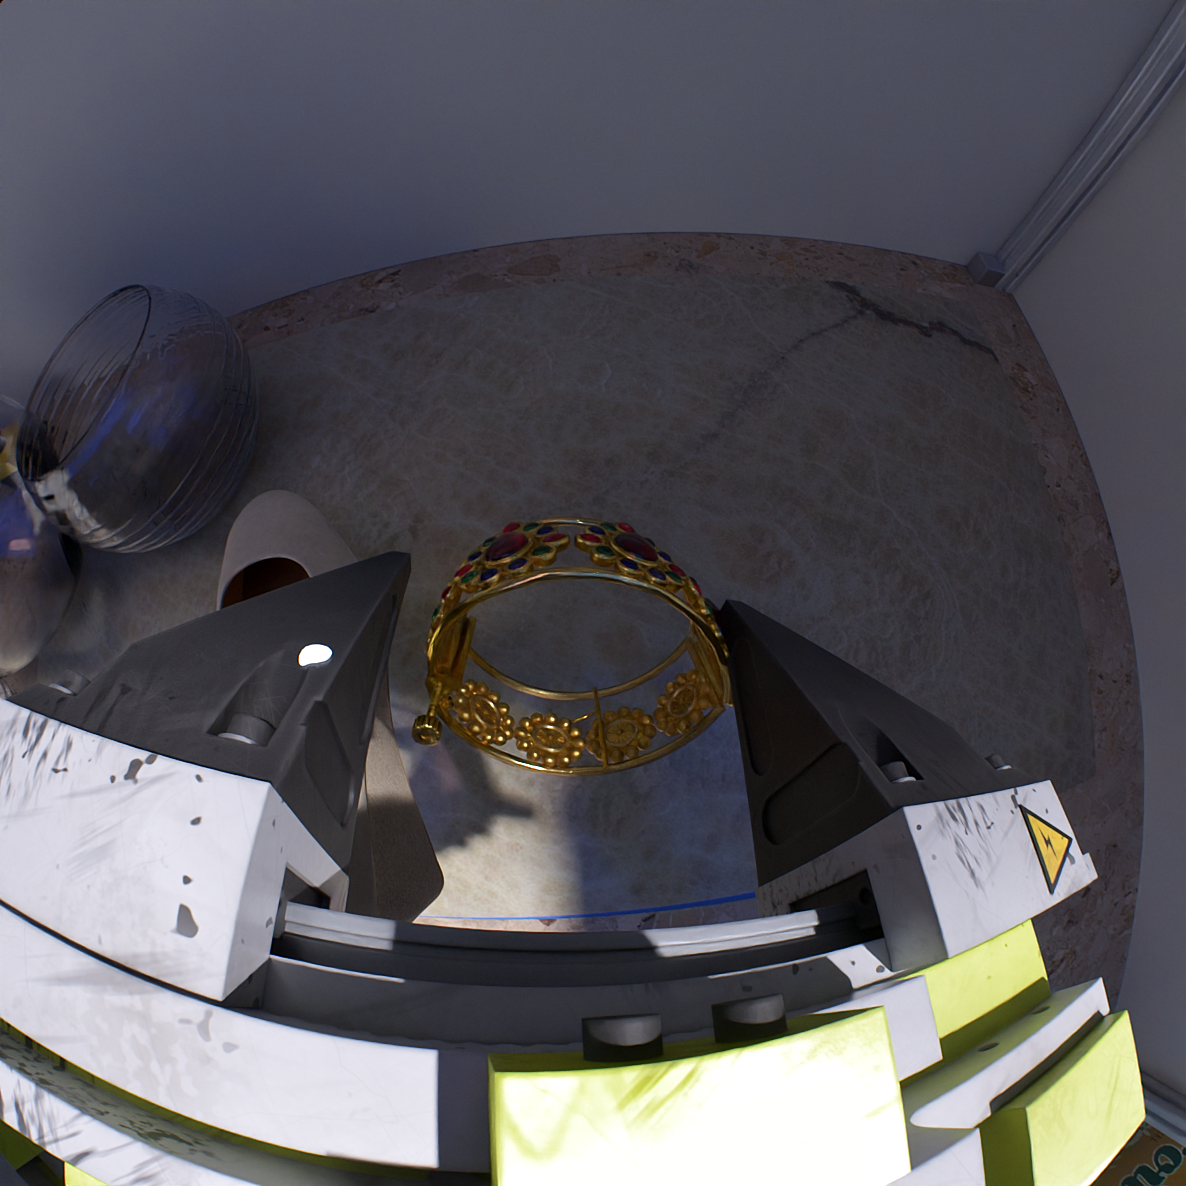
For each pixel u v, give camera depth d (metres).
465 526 0.310
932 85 0.187
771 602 0.299
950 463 0.319
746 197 0.328
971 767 0.064
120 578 0.308
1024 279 0.341
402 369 0.337
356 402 0.332
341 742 0.060
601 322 0.343
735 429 0.323
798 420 0.325
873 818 0.056
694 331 0.341
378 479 0.319
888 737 0.069
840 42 0.174
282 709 0.052
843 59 0.187
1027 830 0.052
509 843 0.271
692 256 0.362
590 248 0.365
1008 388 0.336
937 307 0.353
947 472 0.317
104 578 0.308
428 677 0.099
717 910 0.263
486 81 0.212
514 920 0.263
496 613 0.299
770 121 0.251
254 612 0.063
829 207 0.330
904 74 0.186
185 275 0.294
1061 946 0.238
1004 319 0.358
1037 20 0.095
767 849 0.078
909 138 0.242
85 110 0.103
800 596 0.299
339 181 0.265
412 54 0.179
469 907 0.262
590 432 0.323
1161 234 0.162
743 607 0.108
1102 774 0.268
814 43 0.179
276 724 0.050
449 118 0.236
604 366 0.334
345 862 0.062
